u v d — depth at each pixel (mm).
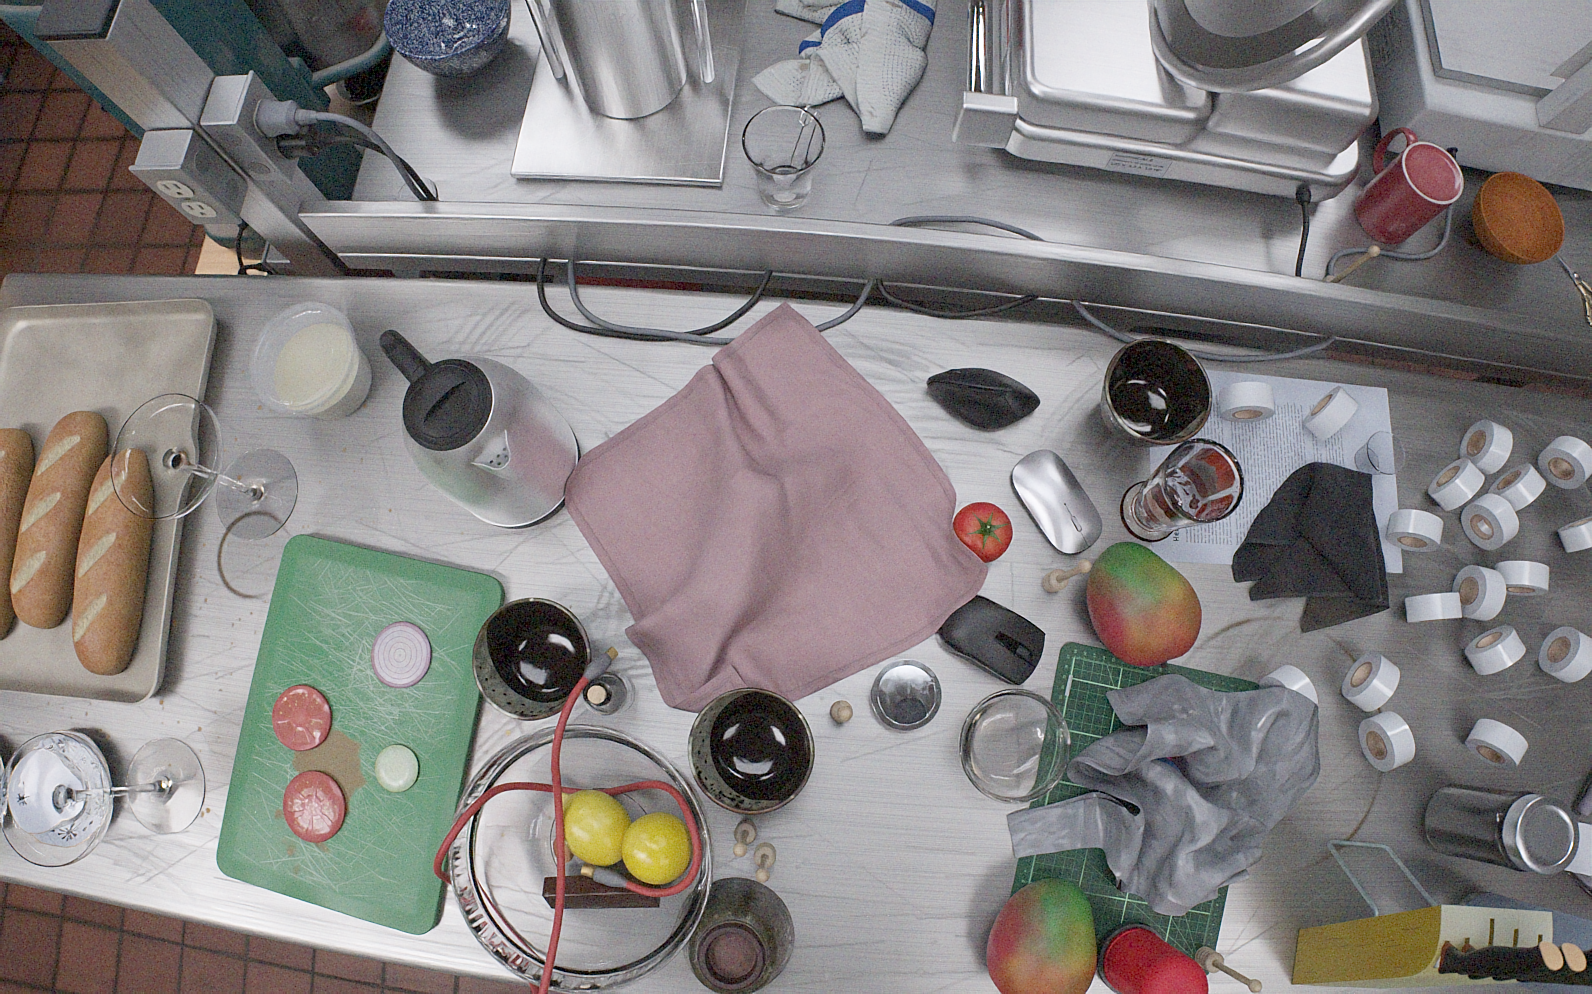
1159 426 872
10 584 810
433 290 922
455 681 833
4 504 833
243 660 847
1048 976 714
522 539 872
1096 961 742
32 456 876
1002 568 869
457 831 712
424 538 872
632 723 840
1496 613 817
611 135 940
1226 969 742
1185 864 745
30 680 837
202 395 888
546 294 921
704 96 950
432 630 842
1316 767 796
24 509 823
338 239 894
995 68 923
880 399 899
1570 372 905
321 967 1618
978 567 822
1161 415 874
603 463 885
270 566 866
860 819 824
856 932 804
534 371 905
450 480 716
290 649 837
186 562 866
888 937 803
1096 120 854
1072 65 834
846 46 936
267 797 809
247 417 896
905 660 835
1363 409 902
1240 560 869
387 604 846
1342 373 910
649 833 728
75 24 562
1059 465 871
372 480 883
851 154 954
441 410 686
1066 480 864
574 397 900
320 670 833
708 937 724
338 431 893
